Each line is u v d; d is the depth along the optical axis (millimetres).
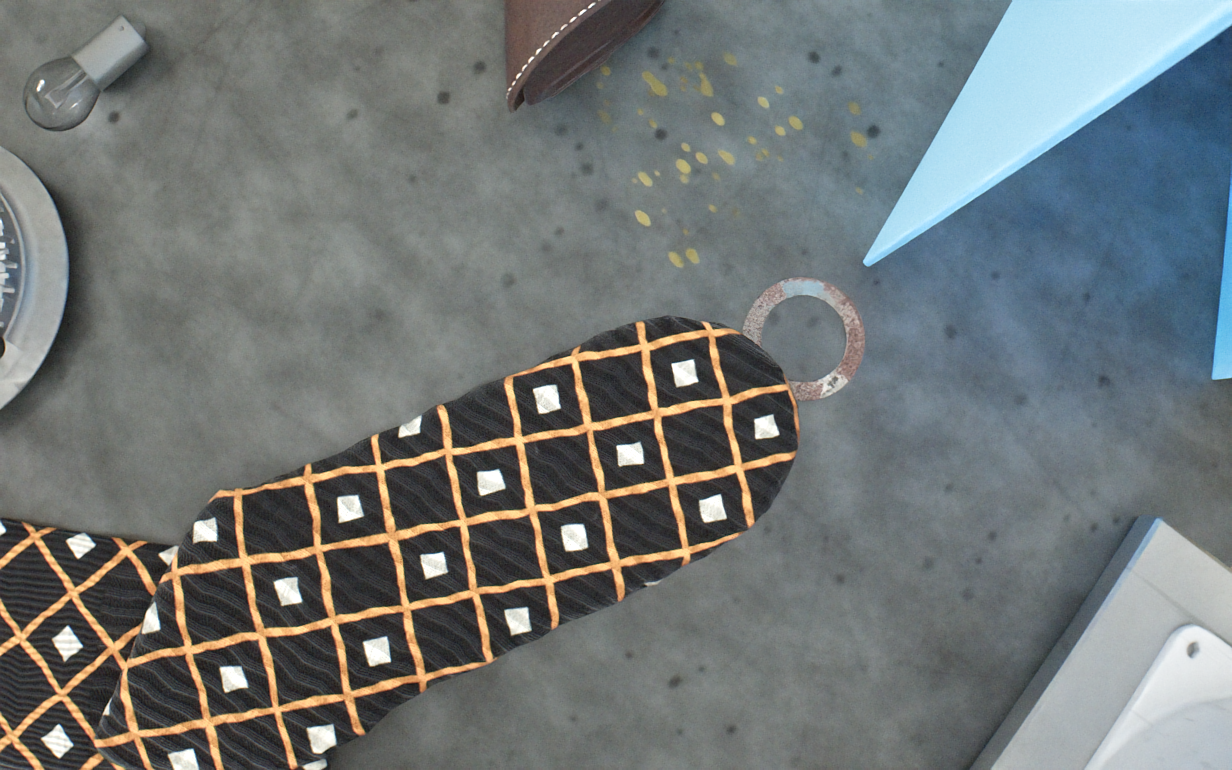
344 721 264
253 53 339
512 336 325
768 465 323
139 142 320
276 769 254
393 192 333
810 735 298
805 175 364
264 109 333
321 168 331
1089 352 361
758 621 309
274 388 304
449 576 292
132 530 278
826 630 311
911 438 339
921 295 357
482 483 304
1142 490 347
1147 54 174
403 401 311
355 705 267
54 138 314
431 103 346
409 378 314
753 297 346
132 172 316
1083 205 381
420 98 346
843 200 364
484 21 360
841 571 319
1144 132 396
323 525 285
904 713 306
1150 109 400
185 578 265
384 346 316
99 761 248
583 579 300
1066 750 295
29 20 325
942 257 363
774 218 357
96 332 296
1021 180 379
